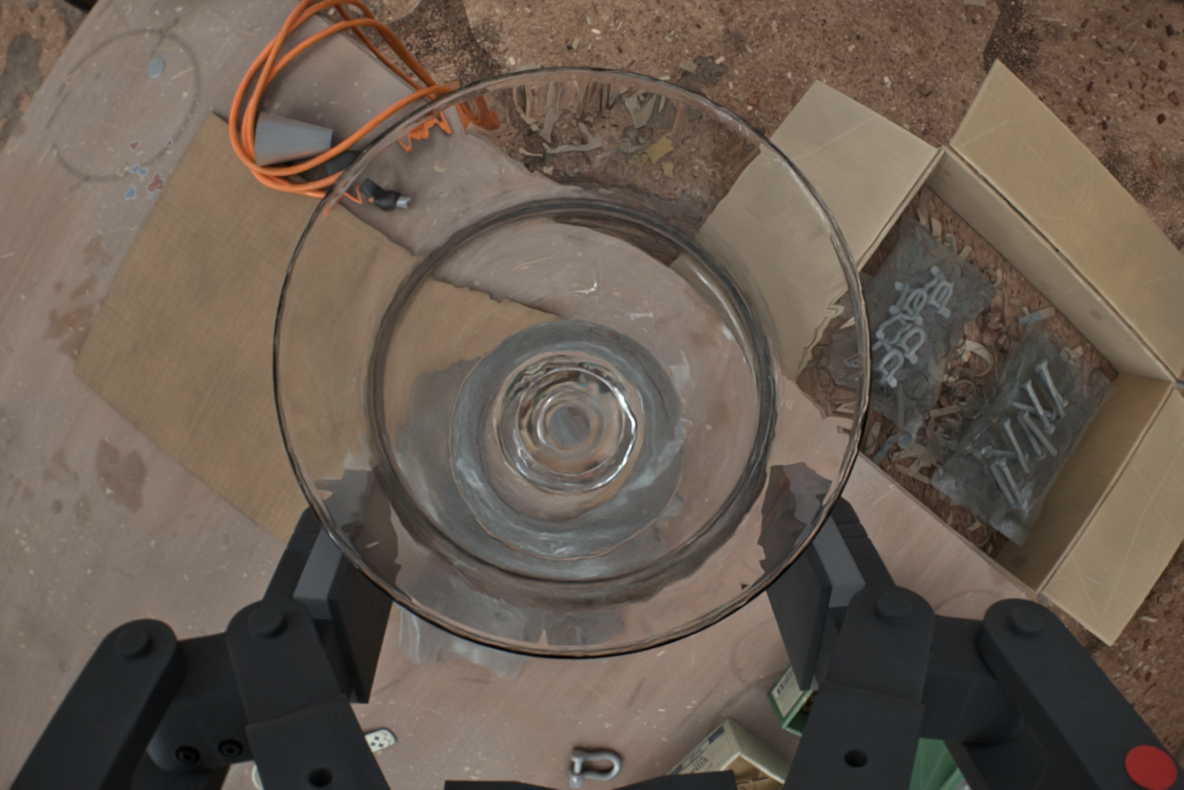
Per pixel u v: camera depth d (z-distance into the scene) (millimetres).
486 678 481
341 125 437
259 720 70
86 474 426
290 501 448
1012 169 598
